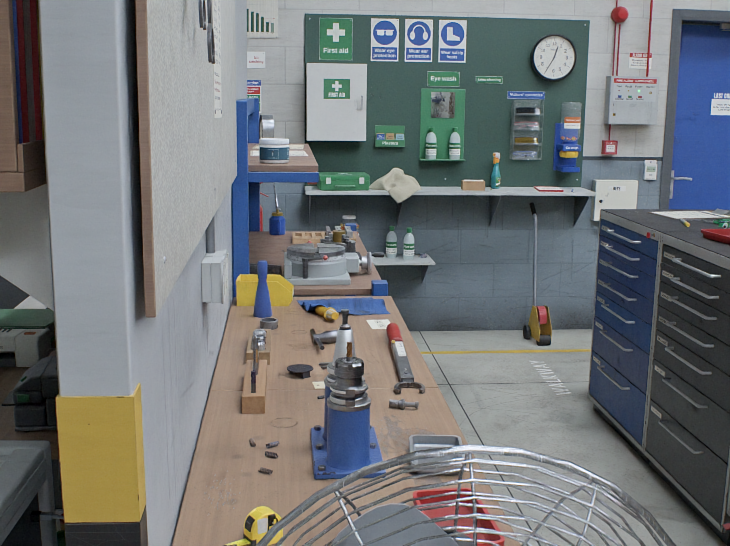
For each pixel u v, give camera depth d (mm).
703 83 5903
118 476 991
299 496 1418
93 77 907
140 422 1016
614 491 688
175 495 1349
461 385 4804
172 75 1141
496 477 3648
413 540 693
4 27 927
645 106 5634
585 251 5883
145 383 1071
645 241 3735
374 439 1625
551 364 5196
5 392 1881
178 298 1410
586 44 5599
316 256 3002
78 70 904
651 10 5569
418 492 1375
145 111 947
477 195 5747
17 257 1102
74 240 938
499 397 4619
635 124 5743
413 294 5840
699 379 3242
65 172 923
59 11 891
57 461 2841
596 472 3703
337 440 1489
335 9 5443
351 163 5621
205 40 1618
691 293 3307
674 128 5766
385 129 5594
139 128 950
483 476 1500
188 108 1332
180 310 1436
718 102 5937
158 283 1011
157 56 1005
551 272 5891
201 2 1254
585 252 5884
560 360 5276
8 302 5136
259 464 1538
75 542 1002
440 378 4919
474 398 4601
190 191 1359
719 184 6051
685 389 3359
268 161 2878
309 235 3949
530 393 4686
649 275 3700
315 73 5359
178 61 1206
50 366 1695
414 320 5875
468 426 4210
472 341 5664
